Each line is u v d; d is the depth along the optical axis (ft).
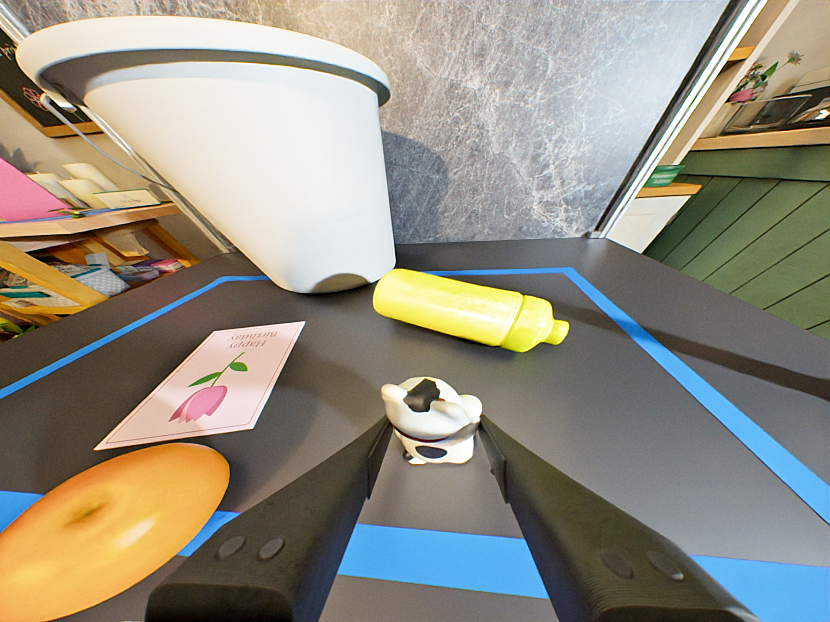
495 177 1.328
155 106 0.496
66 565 0.249
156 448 0.374
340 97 0.599
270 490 0.432
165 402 0.616
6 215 1.631
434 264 1.347
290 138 0.588
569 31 0.887
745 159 1.732
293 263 0.906
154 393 0.645
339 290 1.086
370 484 0.253
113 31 0.384
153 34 0.391
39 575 0.240
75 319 1.065
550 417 0.516
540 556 0.168
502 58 0.954
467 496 0.404
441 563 0.338
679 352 0.652
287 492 0.192
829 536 0.336
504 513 0.382
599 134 1.138
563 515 0.166
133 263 3.289
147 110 0.504
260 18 0.908
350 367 0.688
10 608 0.232
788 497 0.375
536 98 1.046
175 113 0.506
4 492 0.460
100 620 0.315
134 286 2.925
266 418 0.562
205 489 0.356
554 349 0.695
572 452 0.453
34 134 2.705
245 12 0.898
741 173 1.755
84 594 0.255
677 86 0.988
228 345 0.810
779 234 1.573
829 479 0.391
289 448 0.496
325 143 0.636
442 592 0.316
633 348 0.677
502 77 0.999
